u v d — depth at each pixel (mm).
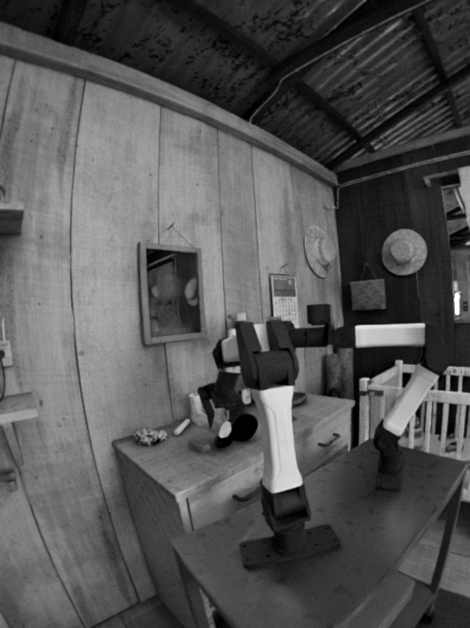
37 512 735
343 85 1342
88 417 897
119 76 828
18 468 738
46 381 795
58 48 644
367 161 1841
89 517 866
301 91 1292
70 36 646
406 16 916
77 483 849
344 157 1873
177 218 1144
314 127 1646
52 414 805
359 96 1440
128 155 958
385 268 1901
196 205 1210
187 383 1203
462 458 1314
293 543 480
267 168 1545
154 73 1007
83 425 881
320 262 1879
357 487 711
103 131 870
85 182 852
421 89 1423
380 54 1147
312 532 544
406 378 1880
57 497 791
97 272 917
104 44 797
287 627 330
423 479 695
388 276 1894
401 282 1836
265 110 1309
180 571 539
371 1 782
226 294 1352
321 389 1962
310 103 1439
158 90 958
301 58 999
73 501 831
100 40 771
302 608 364
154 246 1039
